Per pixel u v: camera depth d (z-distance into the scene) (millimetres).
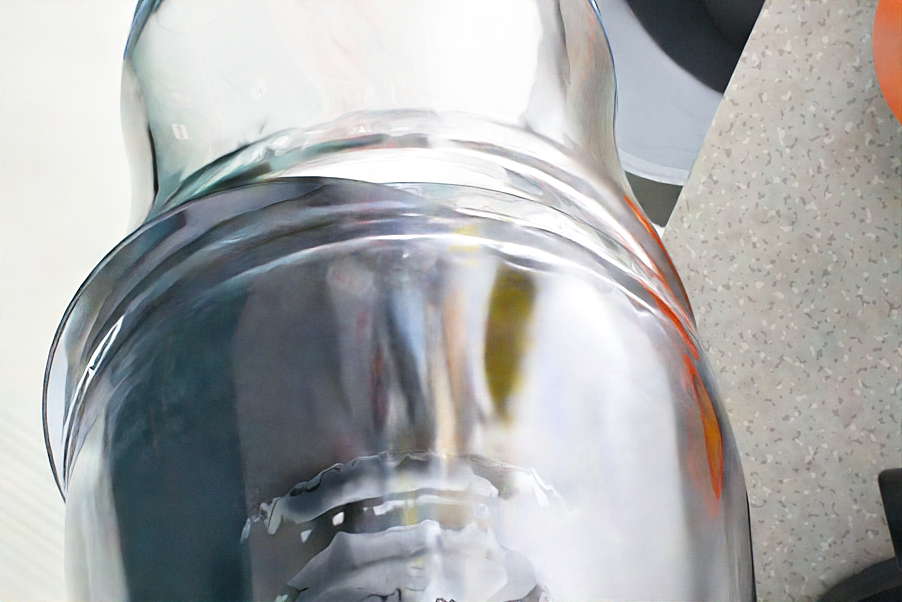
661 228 1207
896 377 496
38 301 845
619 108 1230
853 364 501
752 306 510
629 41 1296
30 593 660
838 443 510
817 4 476
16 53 1095
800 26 480
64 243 904
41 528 695
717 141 501
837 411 507
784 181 495
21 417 756
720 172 503
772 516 526
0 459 726
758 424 520
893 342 493
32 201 932
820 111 484
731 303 513
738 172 500
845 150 484
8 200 924
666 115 1257
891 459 503
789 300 504
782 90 488
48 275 870
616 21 1288
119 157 1015
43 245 894
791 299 504
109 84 1102
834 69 479
